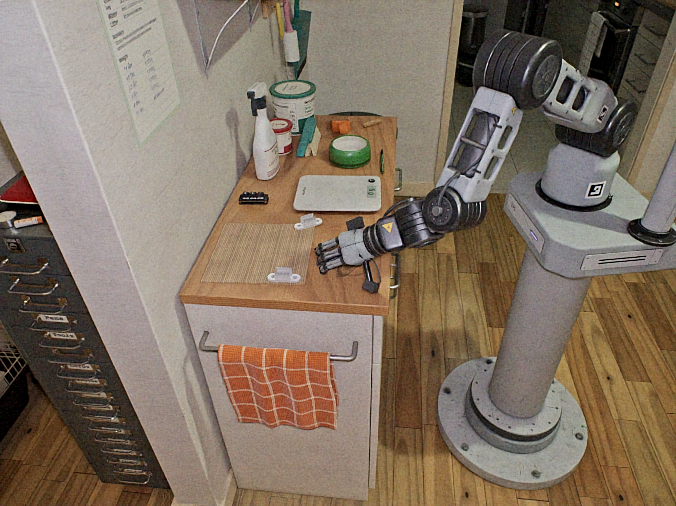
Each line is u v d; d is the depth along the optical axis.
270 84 1.748
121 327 0.961
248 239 1.159
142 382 1.066
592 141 0.995
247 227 1.197
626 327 2.013
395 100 2.519
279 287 1.028
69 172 0.751
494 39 0.723
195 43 1.087
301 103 1.539
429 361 1.899
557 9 4.228
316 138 1.552
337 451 1.336
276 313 1.034
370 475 1.398
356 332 1.043
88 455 1.453
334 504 1.483
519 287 1.310
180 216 1.053
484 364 1.823
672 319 2.042
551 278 1.202
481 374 1.673
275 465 1.418
